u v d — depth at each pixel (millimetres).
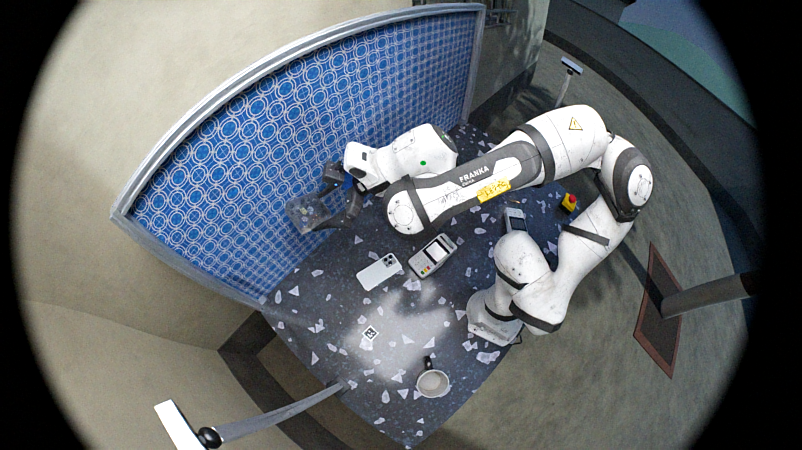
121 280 346
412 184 361
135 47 146
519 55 1823
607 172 274
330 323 773
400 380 674
